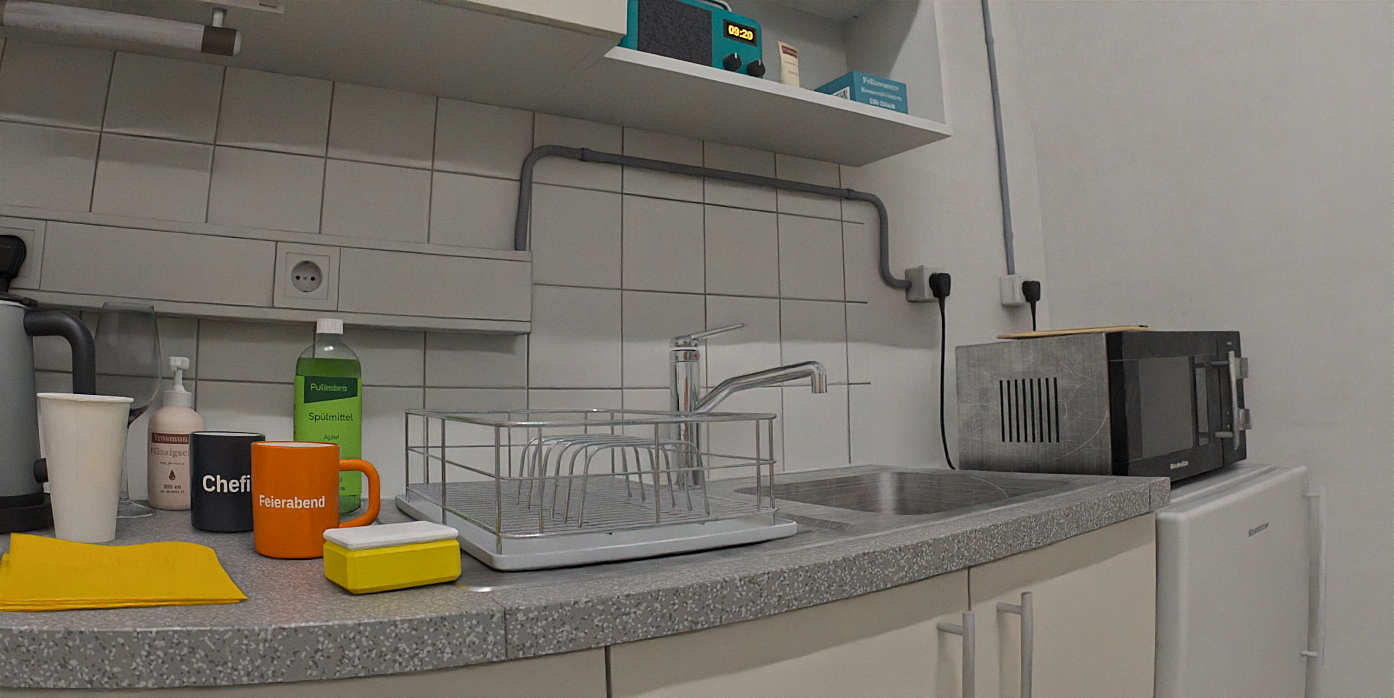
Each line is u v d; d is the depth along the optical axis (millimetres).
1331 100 1361
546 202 1215
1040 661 839
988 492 1167
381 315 985
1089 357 1216
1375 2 1287
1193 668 984
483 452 1097
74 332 648
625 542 729
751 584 625
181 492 790
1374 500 1221
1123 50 1764
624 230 1282
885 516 868
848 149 1470
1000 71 1933
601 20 957
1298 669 1215
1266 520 1171
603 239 1259
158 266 837
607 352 1231
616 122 1293
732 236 1396
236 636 414
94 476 583
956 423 1647
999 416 1352
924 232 1680
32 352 641
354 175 1057
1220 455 1310
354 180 1056
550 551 680
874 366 1542
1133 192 1723
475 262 1068
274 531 609
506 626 512
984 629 794
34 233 756
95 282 791
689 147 1376
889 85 1342
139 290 820
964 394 1422
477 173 1160
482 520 704
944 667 755
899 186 1659
